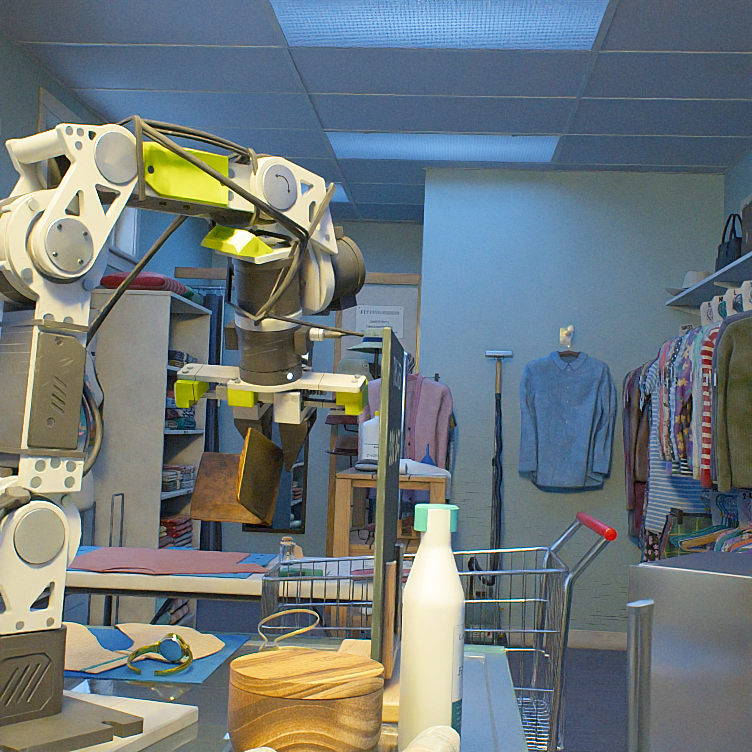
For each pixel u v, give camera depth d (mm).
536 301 6327
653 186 6317
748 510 4289
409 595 751
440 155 6093
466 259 6367
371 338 6557
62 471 766
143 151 822
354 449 6390
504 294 6341
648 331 6276
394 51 4450
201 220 7898
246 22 4191
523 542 6261
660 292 6283
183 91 5086
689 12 3938
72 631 1140
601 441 6053
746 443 3840
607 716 4739
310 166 6486
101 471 5480
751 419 3844
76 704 791
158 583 3141
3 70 4449
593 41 4244
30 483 750
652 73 4604
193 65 4727
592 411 6058
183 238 7402
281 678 692
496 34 4206
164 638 1010
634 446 5747
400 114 5340
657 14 3965
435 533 754
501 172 6379
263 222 911
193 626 6313
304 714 682
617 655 6050
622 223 6317
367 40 4323
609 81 4726
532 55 4438
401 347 1038
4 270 761
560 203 6347
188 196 847
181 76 4885
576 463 6056
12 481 754
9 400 779
